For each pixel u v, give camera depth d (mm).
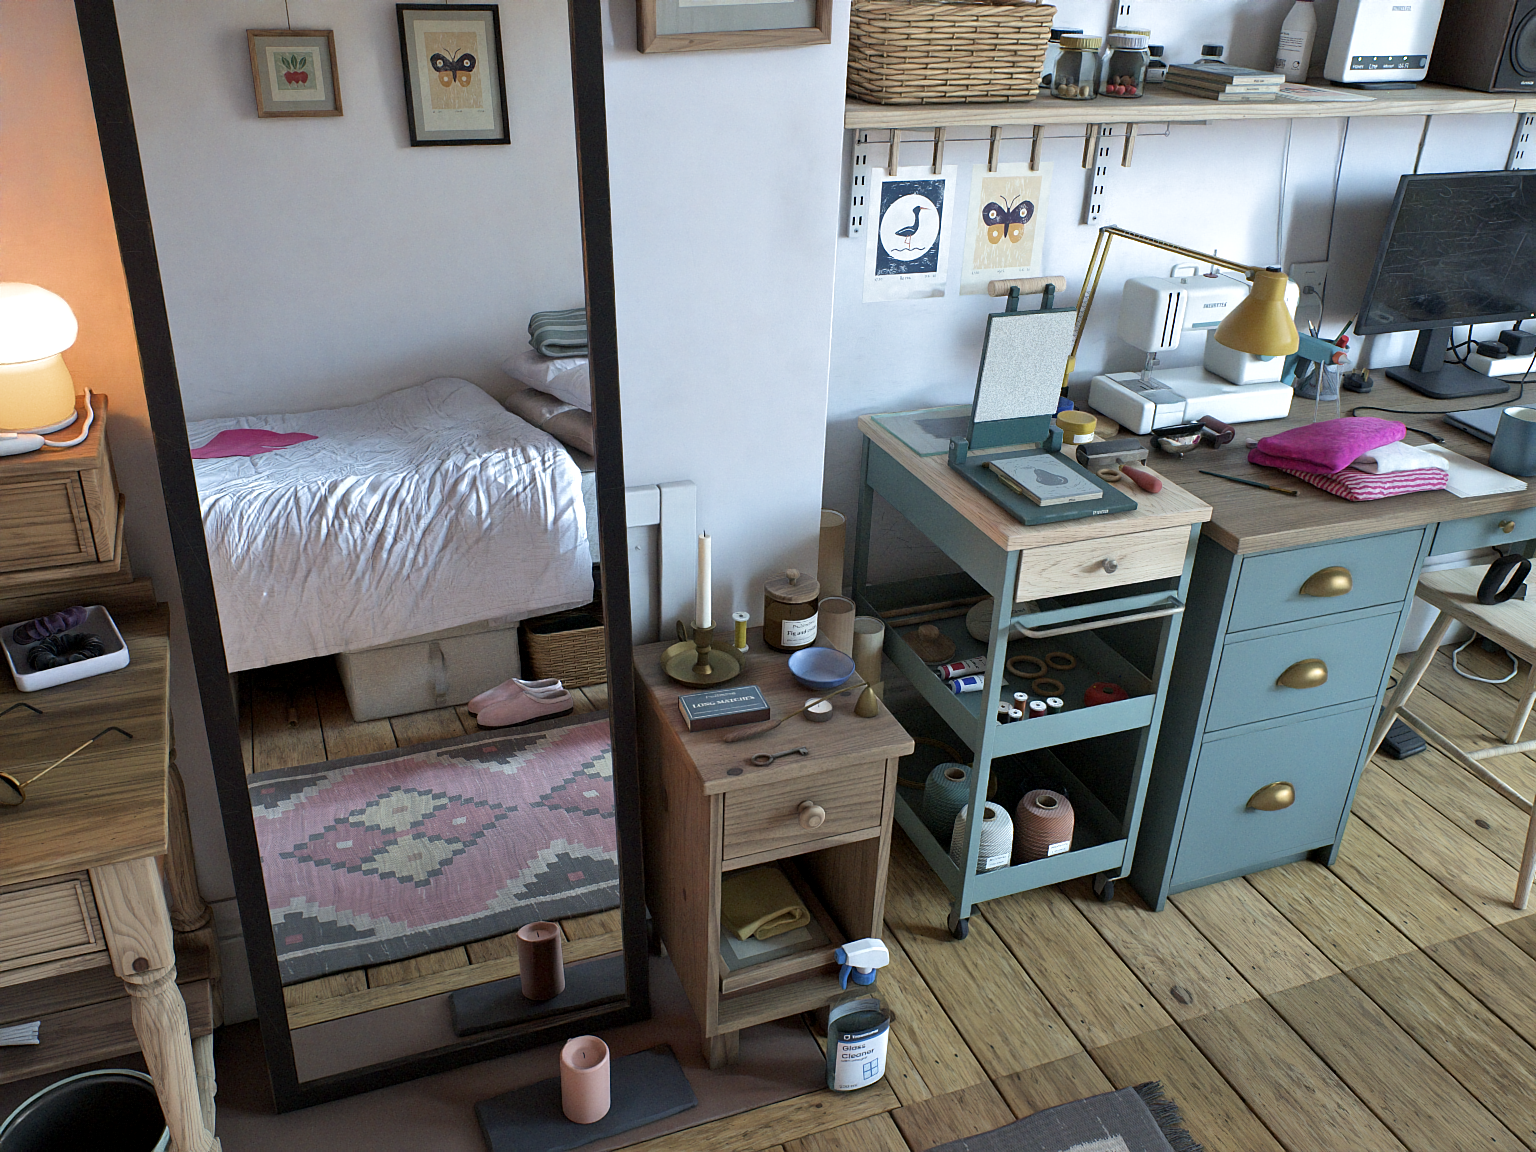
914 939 2240
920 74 1822
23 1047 1687
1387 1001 2152
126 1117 1705
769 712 1796
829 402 2309
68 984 1785
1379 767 2747
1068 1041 2051
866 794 1802
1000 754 2045
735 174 1744
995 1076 1985
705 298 1806
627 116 1659
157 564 1691
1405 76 2265
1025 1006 2113
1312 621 2131
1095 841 2334
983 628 2312
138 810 1311
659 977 2139
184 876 1808
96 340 1548
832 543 2187
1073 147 2264
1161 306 2238
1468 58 2268
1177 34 2241
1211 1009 2123
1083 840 2335
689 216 1746
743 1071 1975
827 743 1759
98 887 1292
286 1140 1838
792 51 1699
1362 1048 2061
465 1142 1846
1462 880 2431
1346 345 2512
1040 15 1847
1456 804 2639
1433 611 3144
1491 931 2312
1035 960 2206
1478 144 2591
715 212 1757
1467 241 2490
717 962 1839
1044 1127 1897
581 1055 1859
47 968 1317
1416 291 2507
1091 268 2276
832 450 2355
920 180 1875
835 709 1833
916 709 2586
